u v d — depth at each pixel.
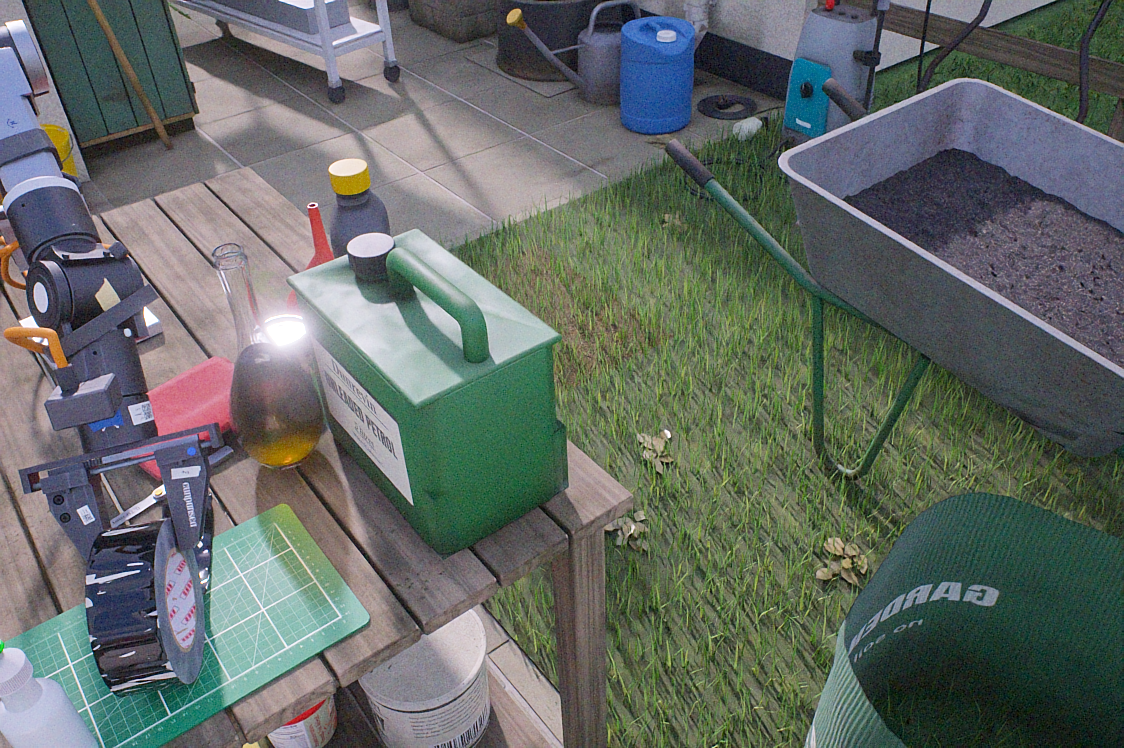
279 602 0.819
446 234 2.837
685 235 2.772
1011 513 1.286
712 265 2.636
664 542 1.842
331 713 1.276
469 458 0.801
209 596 0.827
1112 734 1.371
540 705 1.575
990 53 2.813
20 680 0.629
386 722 1.207
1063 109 3.430
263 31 3.795
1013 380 1.512
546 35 3.656
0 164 0.755
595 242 2.703
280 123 3.549
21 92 0.785
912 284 1.572
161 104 3.374
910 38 3.770
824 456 1.968
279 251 1.302
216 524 0.899
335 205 0.996
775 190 2.972
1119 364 1.511
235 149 3.379
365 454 0.909
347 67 3.992
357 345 0.799
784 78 3.485
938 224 1.786
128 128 3.344
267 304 1.198
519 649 1.667
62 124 3.090
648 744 1.509
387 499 0.917
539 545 0.863
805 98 2.991
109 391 0.674
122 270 0.753
